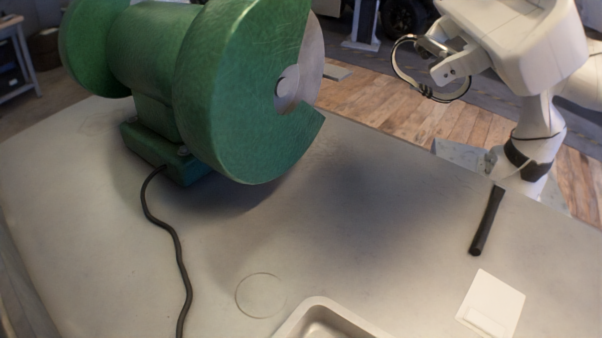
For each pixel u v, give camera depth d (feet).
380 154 1.814
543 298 1.060
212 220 1.373
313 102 1.442
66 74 10.240
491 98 9.583
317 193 1.538
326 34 14.041
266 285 1.136
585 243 1.279
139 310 1.010
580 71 1.426
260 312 1.049
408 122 7.846
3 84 7.548
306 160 1.740
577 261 1.194
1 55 8.545
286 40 1.004
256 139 1.099
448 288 1.132
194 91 0.864
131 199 1.444
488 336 0.959
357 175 1.657
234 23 0.805
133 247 1.226
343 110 8.153
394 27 13.642
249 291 1.113
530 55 0.527
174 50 1.142
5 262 0.783
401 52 12.585
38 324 0.707
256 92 0.994
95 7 1.465
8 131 7.053
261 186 1.562
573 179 6.299
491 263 1.219
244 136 1.036
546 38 0.499
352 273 1.190
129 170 1.614
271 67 1.002
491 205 1.438
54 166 1.610
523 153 1.923
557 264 1.191
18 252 1.102
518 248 1.278
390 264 1.225
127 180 1.550
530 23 0.553
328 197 1.519
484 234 1.284
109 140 1.833
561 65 0.528
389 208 1.474
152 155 1.551
